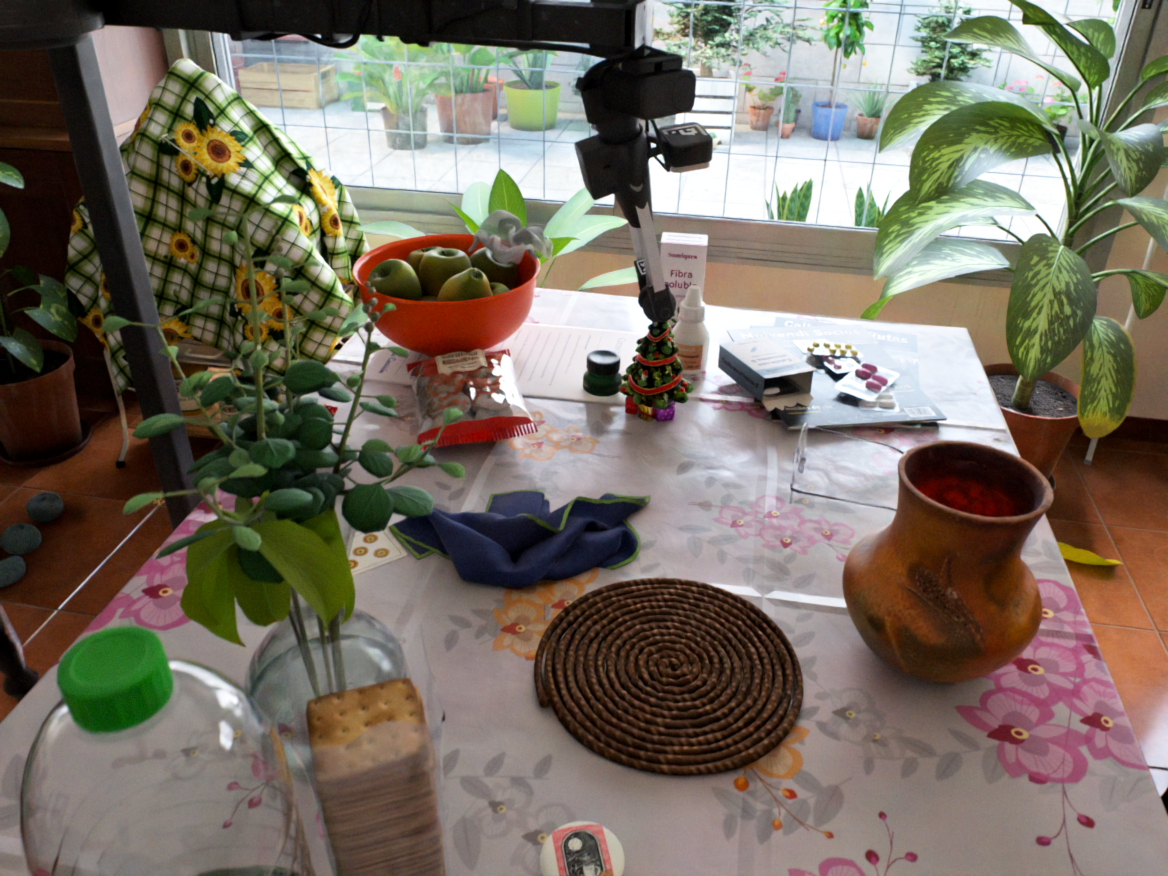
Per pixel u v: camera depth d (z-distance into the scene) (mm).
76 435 2401
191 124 1948
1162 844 641
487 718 730
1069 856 635
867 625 747
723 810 663
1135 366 1823
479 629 815
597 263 2591
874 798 675
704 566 897
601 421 1126
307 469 578
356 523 534
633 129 903
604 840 632
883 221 2052
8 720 708
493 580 853
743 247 2500
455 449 1064
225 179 1941
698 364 1230
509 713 735
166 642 789
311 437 553
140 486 2281
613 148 908
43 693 732
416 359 1251
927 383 1232
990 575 705
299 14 837
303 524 550
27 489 2257
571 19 789
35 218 2307
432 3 808
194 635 798
